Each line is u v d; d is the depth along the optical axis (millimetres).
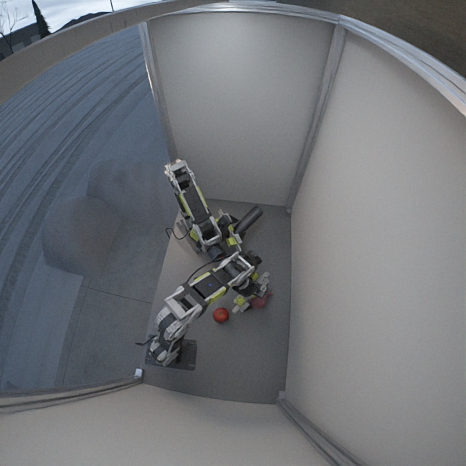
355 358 320
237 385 721
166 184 1985
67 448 162
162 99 674
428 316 182
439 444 94
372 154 352
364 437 210
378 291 300
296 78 579
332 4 622
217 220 931
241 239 921
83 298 1742
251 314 872
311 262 691
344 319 400
